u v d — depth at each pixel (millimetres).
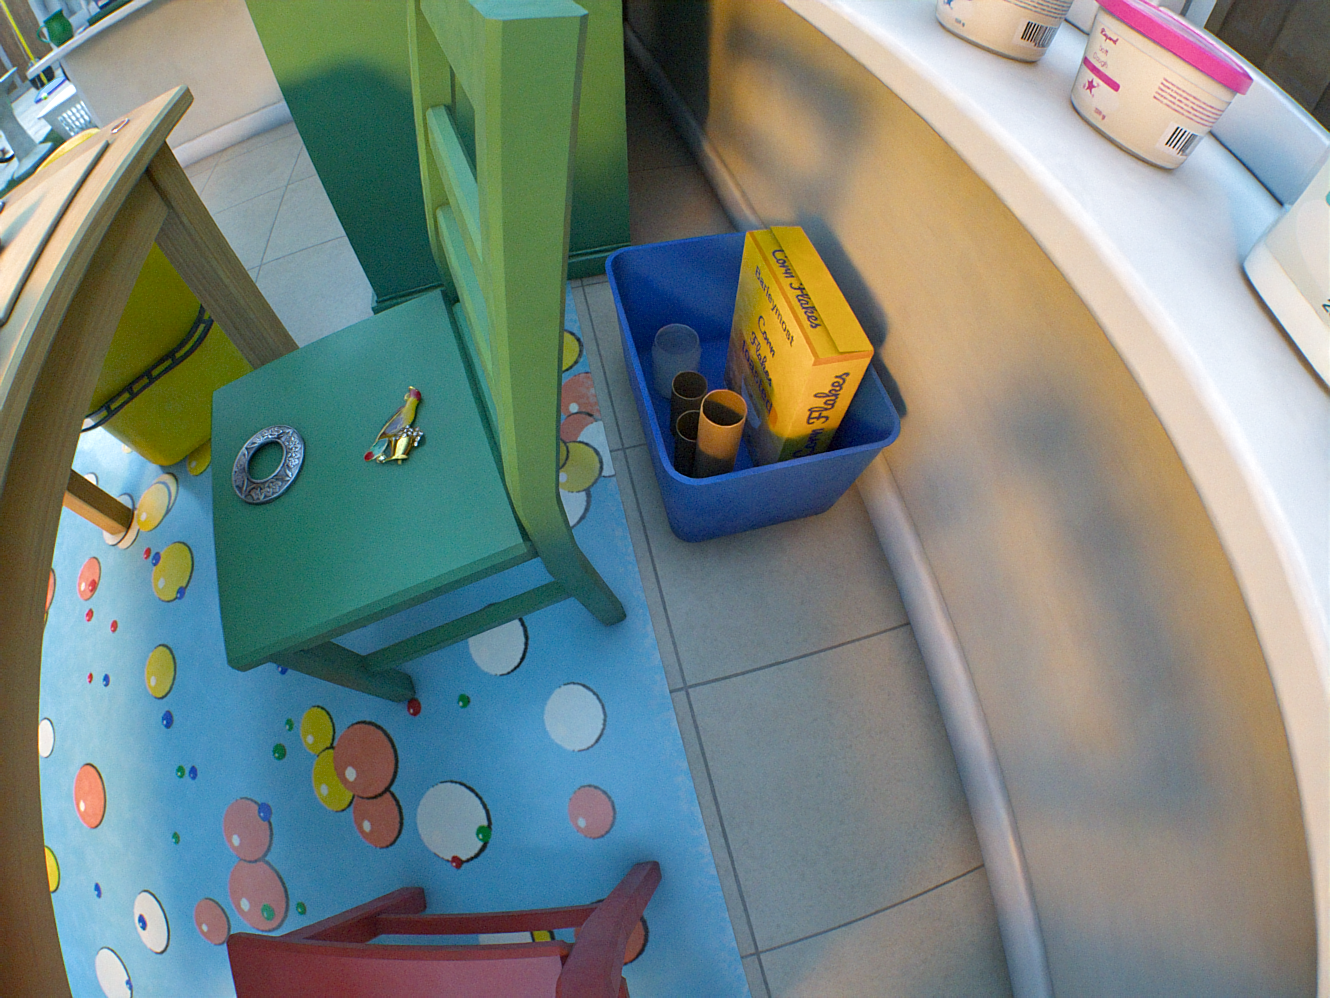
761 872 570
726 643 683
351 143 598
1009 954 497
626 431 804
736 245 712
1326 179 84
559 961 286
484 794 603
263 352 541
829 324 519
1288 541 94
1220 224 152
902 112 456
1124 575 348
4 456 164
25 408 180
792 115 669
